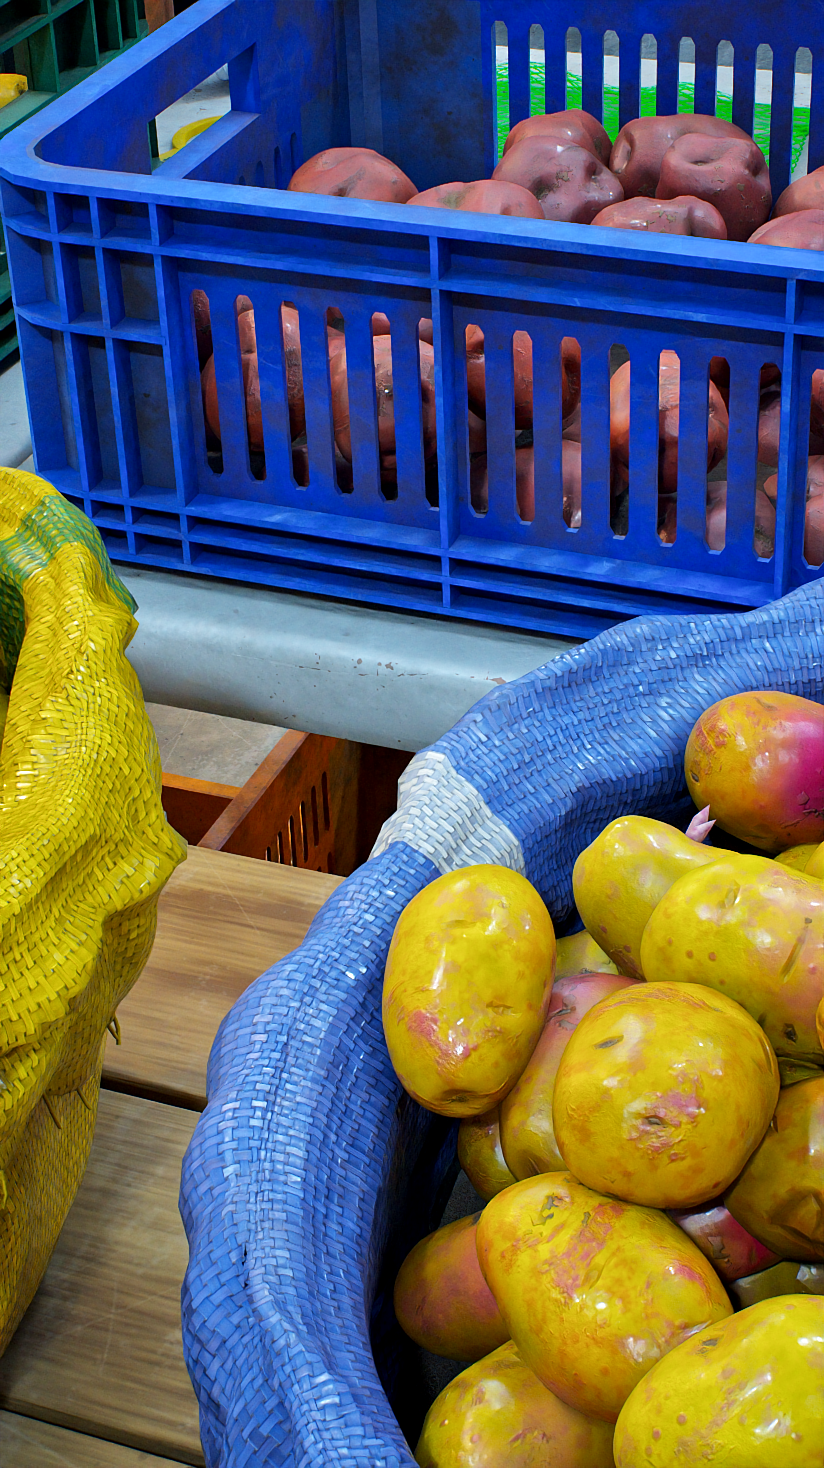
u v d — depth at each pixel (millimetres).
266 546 1023
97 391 1030
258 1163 517
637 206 1106
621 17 1215
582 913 570
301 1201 513
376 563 1008
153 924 658
